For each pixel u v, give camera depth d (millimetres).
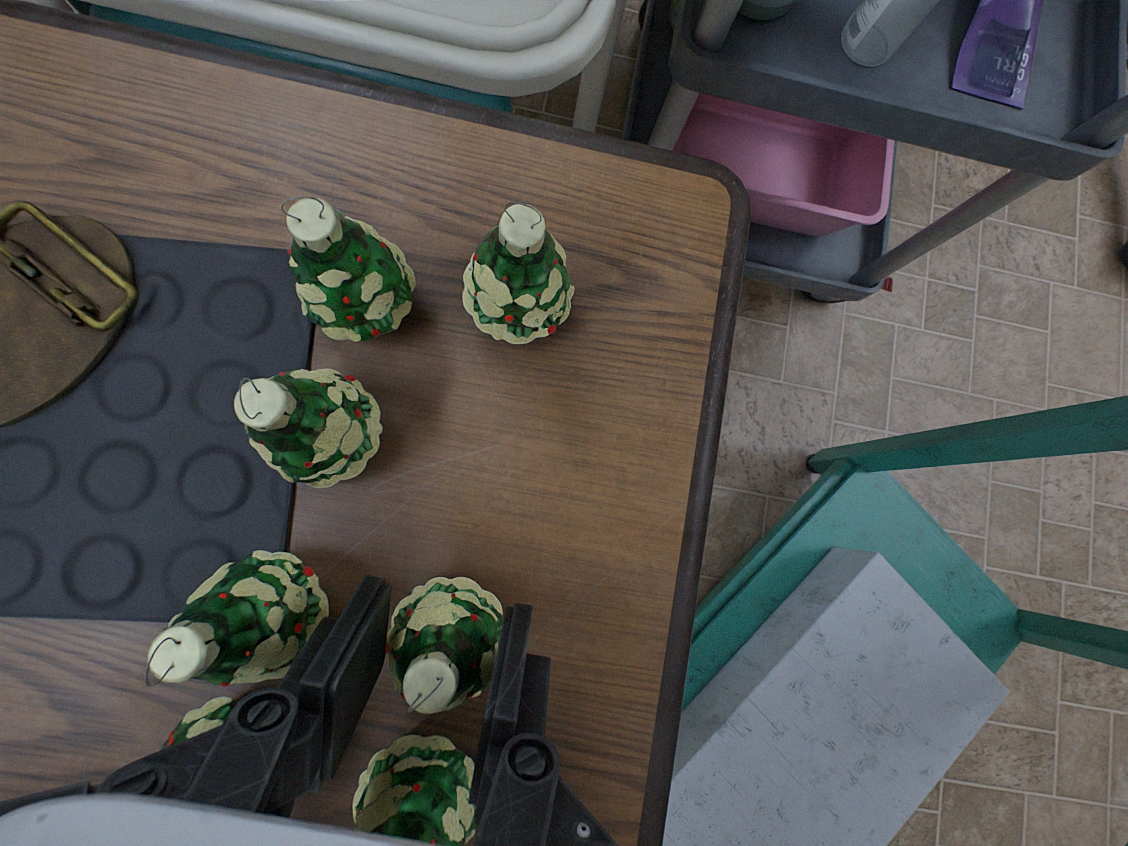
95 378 187
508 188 213
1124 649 687
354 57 244
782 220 855
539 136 217
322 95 211
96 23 207
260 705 114
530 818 103
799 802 670
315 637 140
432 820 145
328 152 208
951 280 1073
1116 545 1029
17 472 180
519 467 198
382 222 206
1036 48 570
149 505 183
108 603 178
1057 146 522
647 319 211
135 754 174
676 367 209
